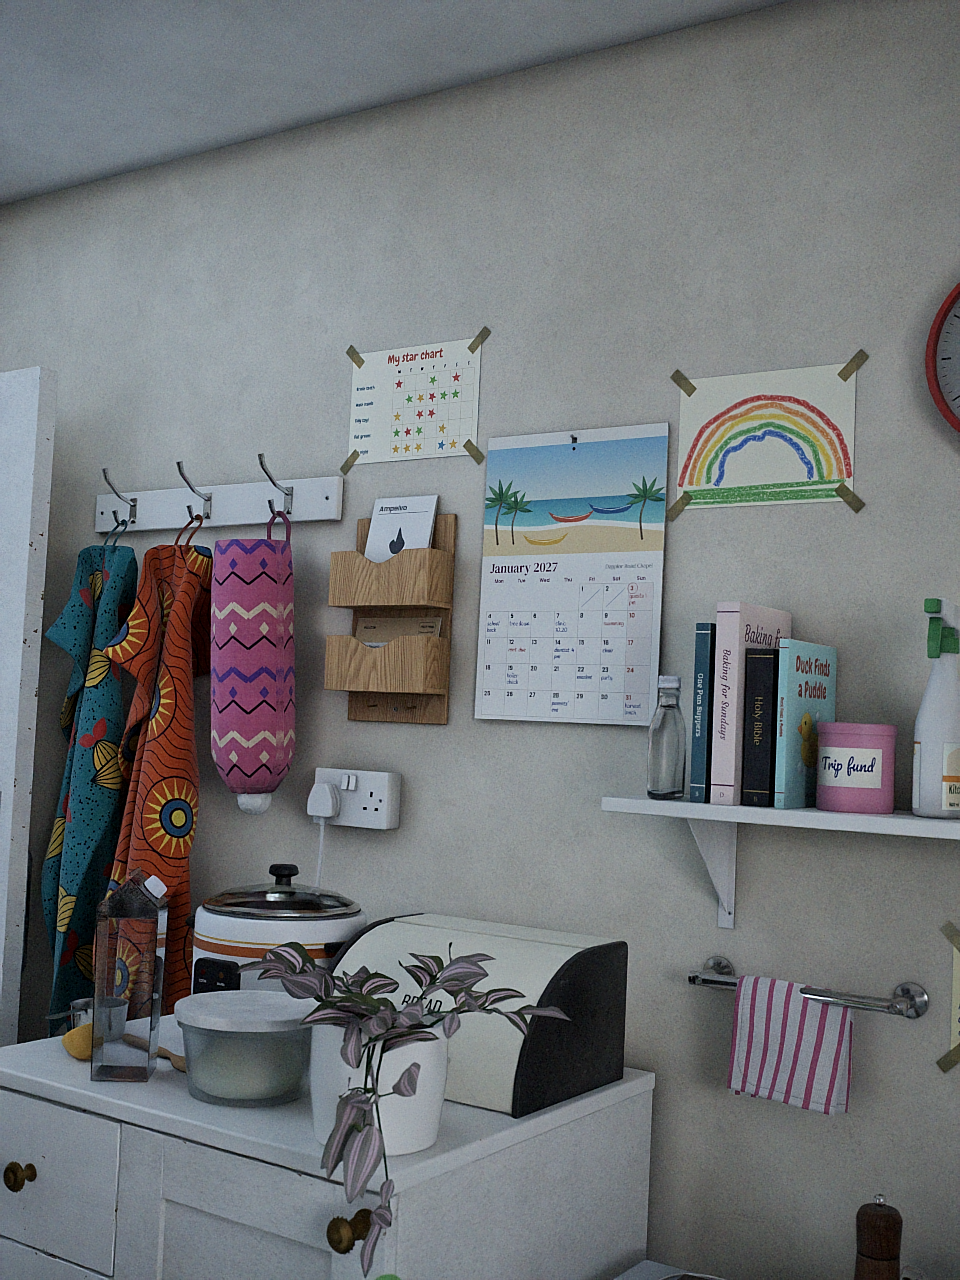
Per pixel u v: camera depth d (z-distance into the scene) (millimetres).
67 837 2413
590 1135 1764
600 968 1804
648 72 2043
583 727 2023
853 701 1807
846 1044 1717
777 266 1909
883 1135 1744
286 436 2381
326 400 2338
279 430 2391
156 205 2604
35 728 2489
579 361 2072
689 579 1948
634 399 2016
